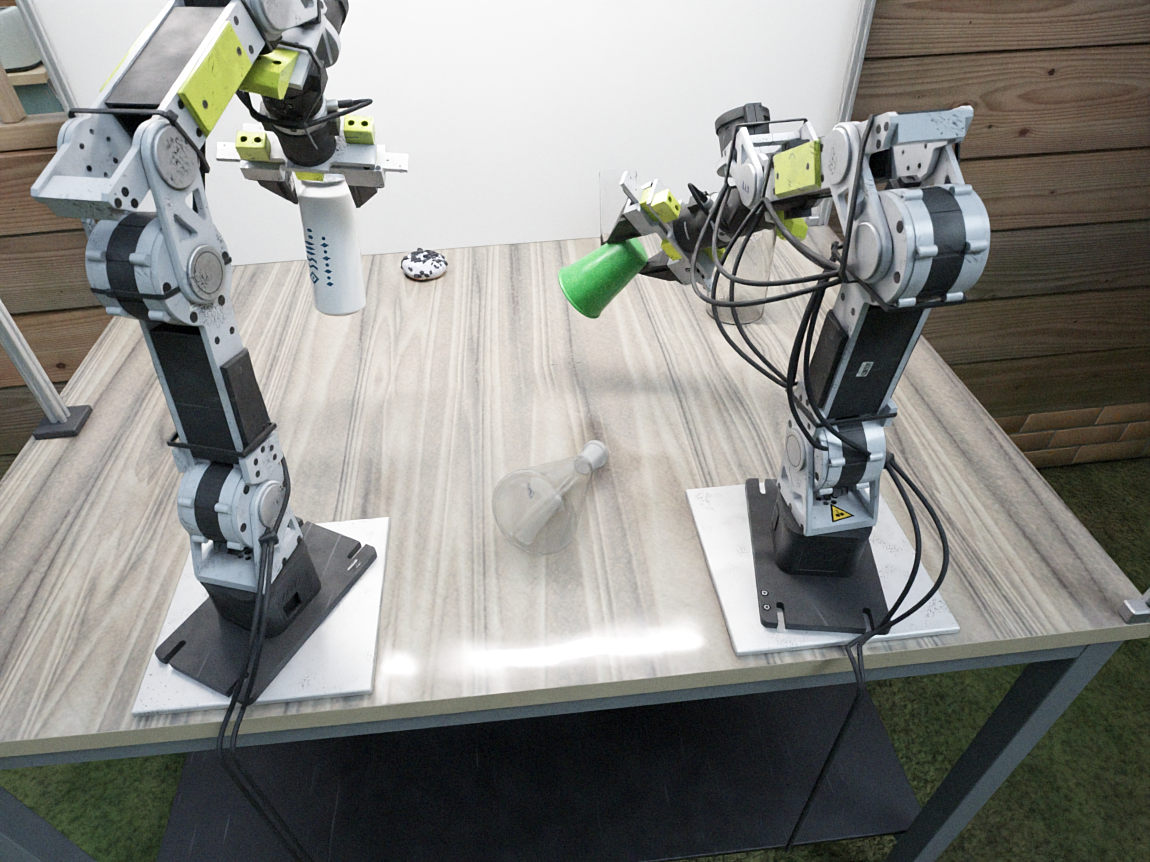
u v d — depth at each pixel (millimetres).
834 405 660
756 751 1330
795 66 1248
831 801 1258
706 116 1291
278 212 1333
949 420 979
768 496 858
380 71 1194
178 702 695
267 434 660
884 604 739
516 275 1322
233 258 1384
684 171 1354
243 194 1305
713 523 843
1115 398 2002
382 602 788
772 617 732
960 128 510
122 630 771
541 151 1305
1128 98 1442
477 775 1315
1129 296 1778
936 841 1142
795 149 635
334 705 698
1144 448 2159
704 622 754
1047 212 1594
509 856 1211
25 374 970
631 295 1254
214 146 1246
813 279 582
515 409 1030
